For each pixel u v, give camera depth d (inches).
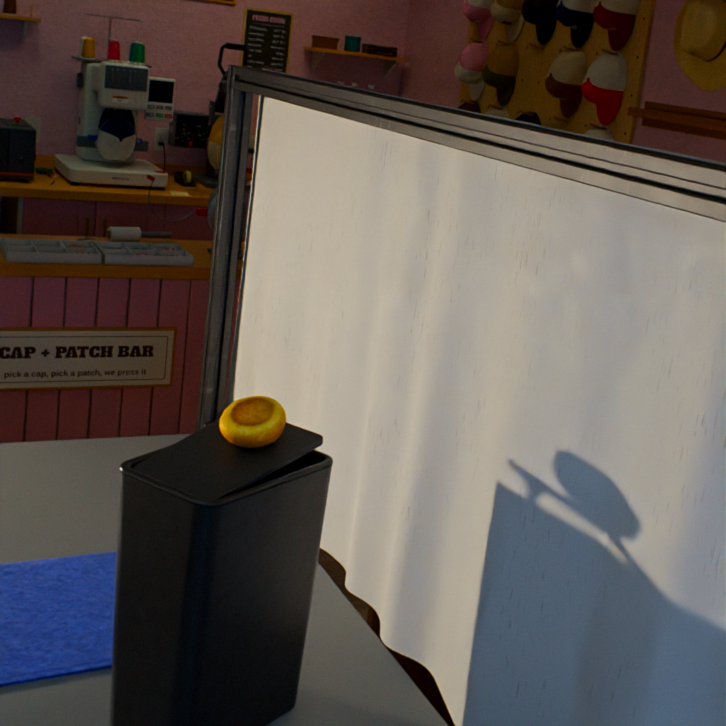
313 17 219.75
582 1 166.98
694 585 37.34
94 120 196.65
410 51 227.14
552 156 42.10
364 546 61.11
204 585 43.22
